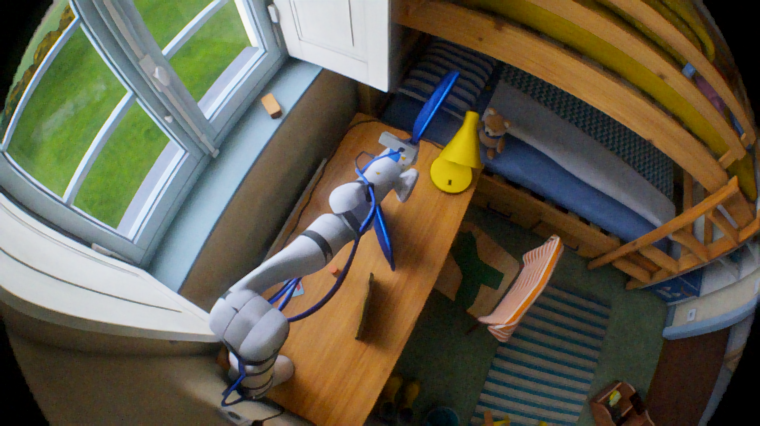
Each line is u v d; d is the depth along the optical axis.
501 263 1.449
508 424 1.513
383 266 1.155
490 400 1.605
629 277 1.804
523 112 1.658
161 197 0.816
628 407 1.352
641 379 1.558
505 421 1.515
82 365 0.467
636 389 1.538
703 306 1.295
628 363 1.610
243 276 1.264
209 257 0.985
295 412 0.988
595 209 1.533
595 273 1.826
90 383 0.436
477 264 1.442
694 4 0.678
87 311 0.276
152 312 0.479
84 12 0.330
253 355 0.420
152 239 0.840
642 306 1.731
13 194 0.318
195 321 0.599
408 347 1.729
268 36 0.932
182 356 0.990
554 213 1.615
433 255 1.164
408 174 0.764
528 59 0.918
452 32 0.974
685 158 0.811
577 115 1.696
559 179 1.587
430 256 1.163
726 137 0.584
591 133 1.654
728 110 0.714
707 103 0.575
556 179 1.588
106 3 0.362
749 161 0.637
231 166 0.956
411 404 1.518
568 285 1.810
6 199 0.276
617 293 1.774
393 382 1.627
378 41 0.789
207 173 0.951
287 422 0.966
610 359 1.634
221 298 0.440
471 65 1.724
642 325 1.687
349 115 1.594
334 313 1.103
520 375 1.643
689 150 0.772
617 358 1.631
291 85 1.054
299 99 1.043
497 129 1.441
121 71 0.517
